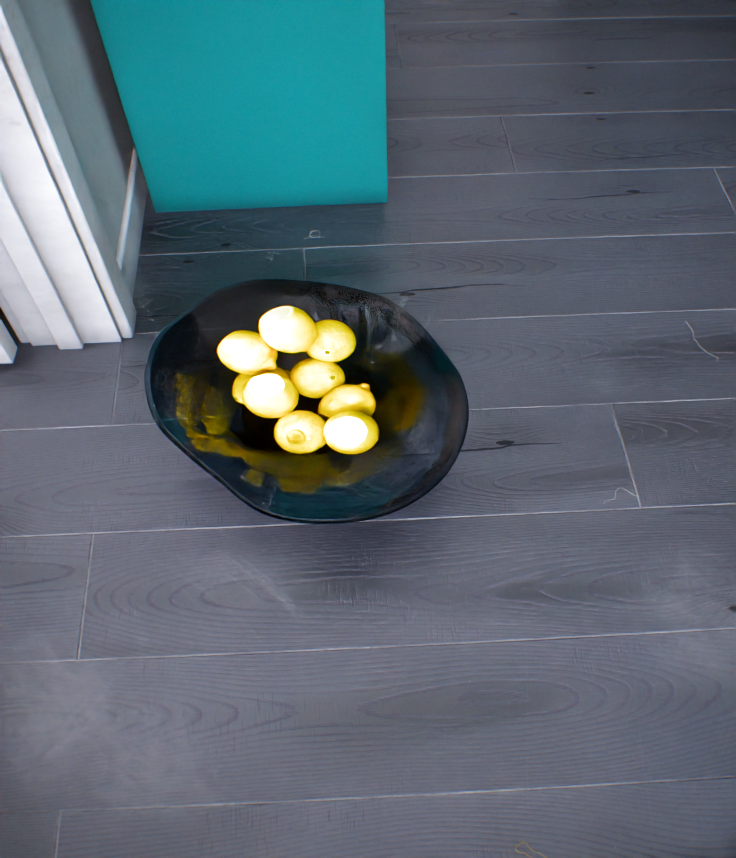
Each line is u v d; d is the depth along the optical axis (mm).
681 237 1542
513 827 985
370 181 1556
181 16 1264
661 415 1317
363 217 1581
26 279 1262
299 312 1172
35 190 1135
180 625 1132
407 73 1846
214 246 1541
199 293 1475
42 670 1098
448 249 1530
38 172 1110
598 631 1121
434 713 1062
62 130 1112
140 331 1427
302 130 1453
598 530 1206
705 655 1100
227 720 1060
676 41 1914
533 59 1874
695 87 1809
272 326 1162
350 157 1508
